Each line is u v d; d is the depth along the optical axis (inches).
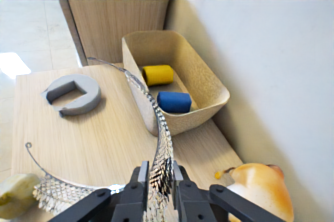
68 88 10.51
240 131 10.74
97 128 9.73
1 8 63.40
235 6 8.54
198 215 2.16
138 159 9.19
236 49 9.23
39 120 9.15
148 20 14.21
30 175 6.75
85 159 8.48
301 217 8.50
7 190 5.84
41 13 68.11
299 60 6.64
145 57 13.12
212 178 9.59
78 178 7.86
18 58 50.05
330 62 5.80
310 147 7.17
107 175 8.27
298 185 8.16
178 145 10.41
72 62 54.83
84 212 2.44
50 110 9.69
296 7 6.24
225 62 10.24
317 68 6.18
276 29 7.08
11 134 36.14
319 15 5.72
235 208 2.55
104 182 8.04
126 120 10.59
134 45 11.58
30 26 61.03
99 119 10.14
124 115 10.79
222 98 9.31
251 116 9.59
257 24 7.77
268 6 7.12
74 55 57.22
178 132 10.10
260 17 7.55
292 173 8.27
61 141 8.74
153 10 13.61
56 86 9.81
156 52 13.19
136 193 2.97
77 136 9.13
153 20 14.44
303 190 8.00
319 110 6.50
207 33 10.97
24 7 67.72
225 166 10.32
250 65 8.72
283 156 8.46
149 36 11.54
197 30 11.80
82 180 7.85
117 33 13.88
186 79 13.07
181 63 13.22
